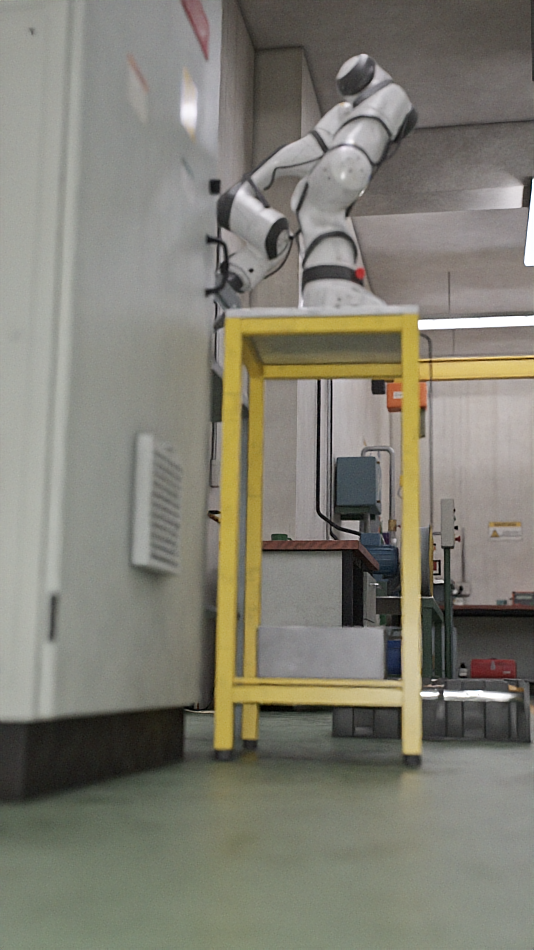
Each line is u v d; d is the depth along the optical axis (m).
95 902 0.807
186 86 2.119
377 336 2.390
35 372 1.491
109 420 1.651
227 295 2.690
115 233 1.691
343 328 2.249
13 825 1.202
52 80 1.559
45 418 1.477
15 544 1.454
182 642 2.039
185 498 2.072
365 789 1.645
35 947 0.674
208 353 2.265
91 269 1.583
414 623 2.134
